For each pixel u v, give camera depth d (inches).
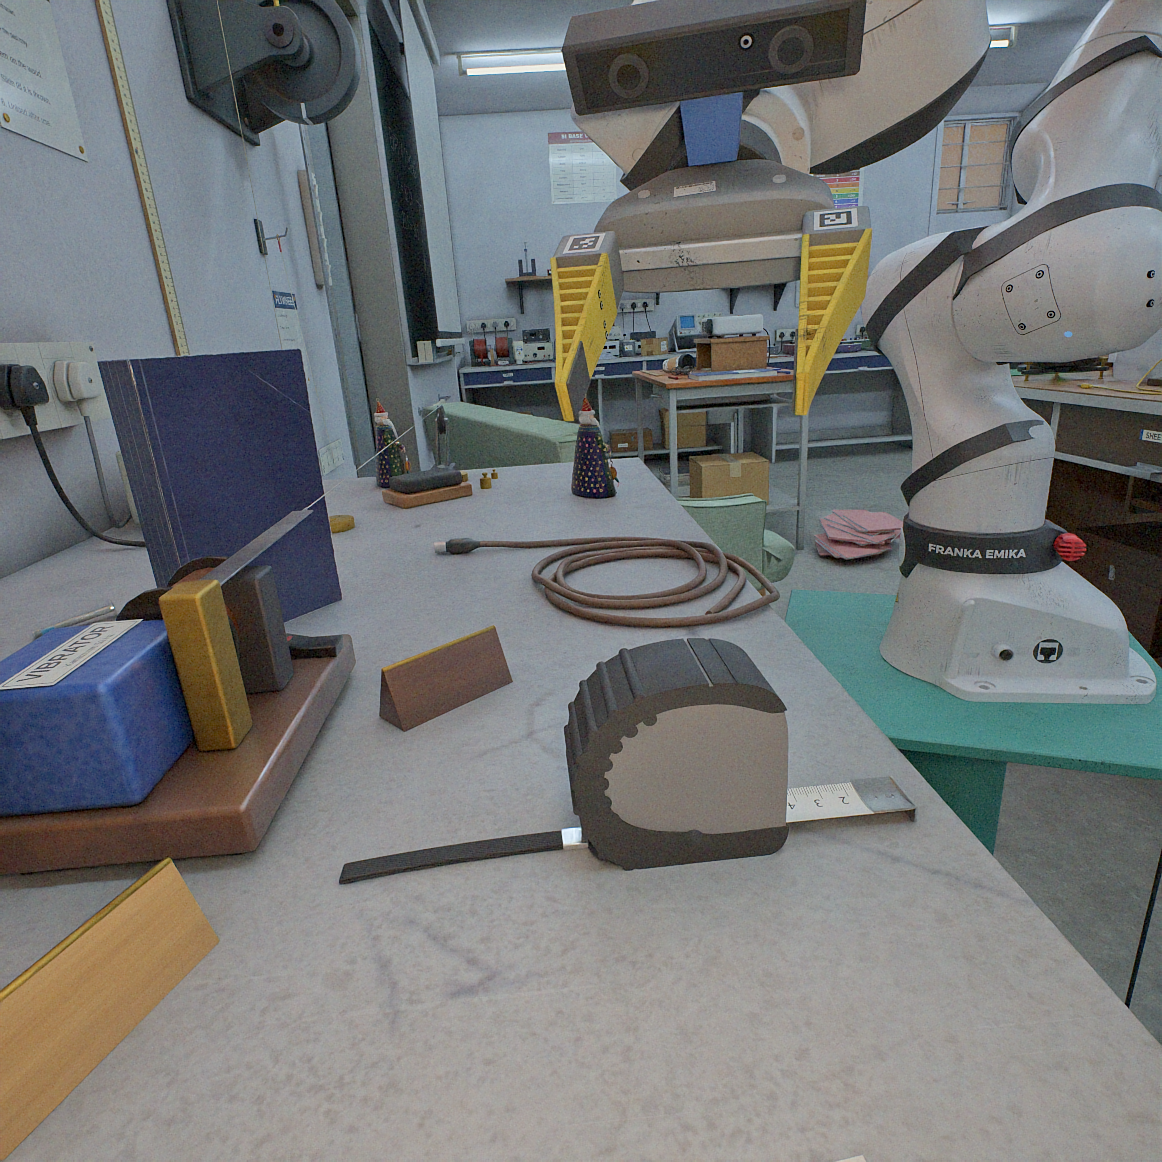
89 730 9.70
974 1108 6.62
